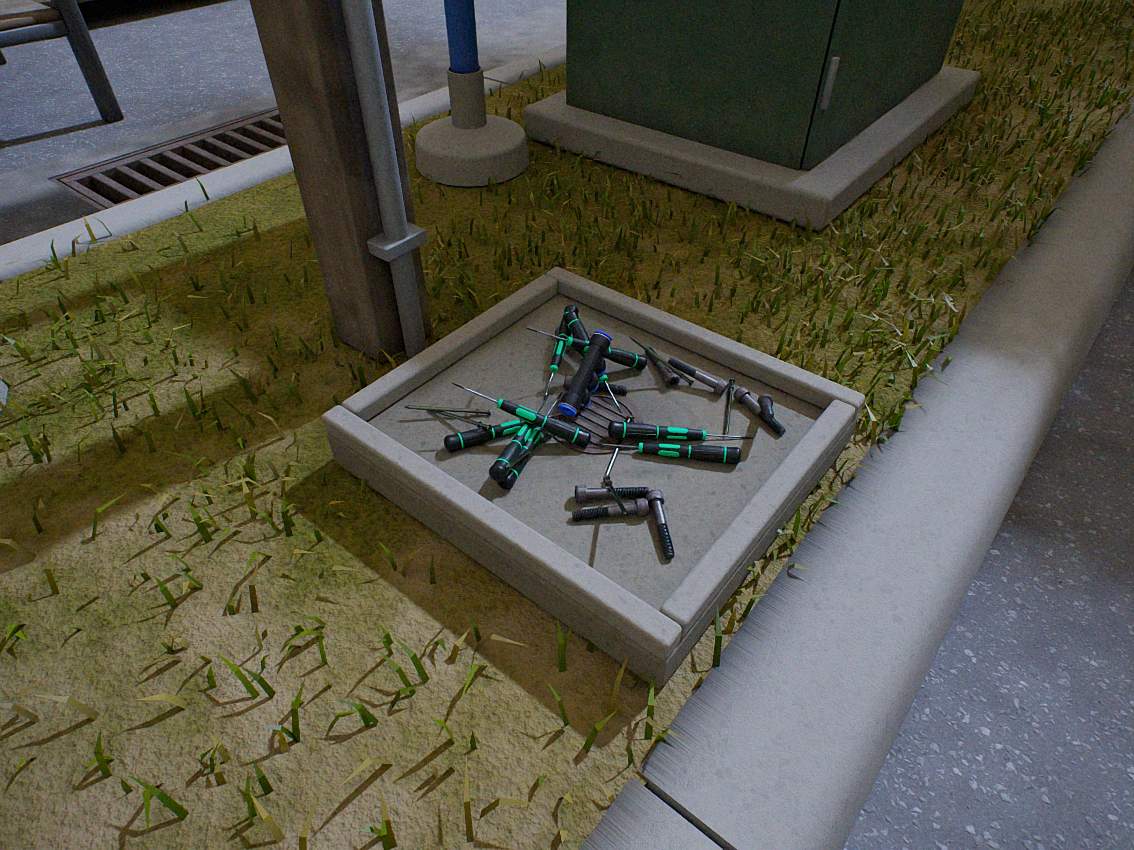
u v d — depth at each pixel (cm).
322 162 77.0
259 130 188.2
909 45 130.8
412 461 70.3
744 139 122.9
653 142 128.8
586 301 93.4
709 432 76.7
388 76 75.5
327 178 77.9
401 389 79.8
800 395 79.9
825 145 120.0
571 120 136.7
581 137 136.5
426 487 68.3
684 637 59.4
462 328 86.4
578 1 129.1
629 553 65.2
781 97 115.5
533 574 63.9
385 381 79.2
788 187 116.3
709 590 59.6
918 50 135.9
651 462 73.5
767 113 118.2
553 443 75.5
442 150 128.4
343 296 89.4
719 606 64.5
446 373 84.0
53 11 172.8
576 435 73.9
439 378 83.4
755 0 110.5
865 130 131.9
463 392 81.6
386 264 86.0
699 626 61.6
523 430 73.2
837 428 73.7
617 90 133.4
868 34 113.8
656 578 63.3
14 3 177.0
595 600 59.1
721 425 77.5
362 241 81.8
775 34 111.2
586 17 129.8
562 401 76.0
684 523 67.7
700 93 123.6
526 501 69.7
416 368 80.9
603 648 62.5
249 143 182.2
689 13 117.8
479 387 82.2
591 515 67.5
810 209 115.6
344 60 71.0
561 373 84.0
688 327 86.4
